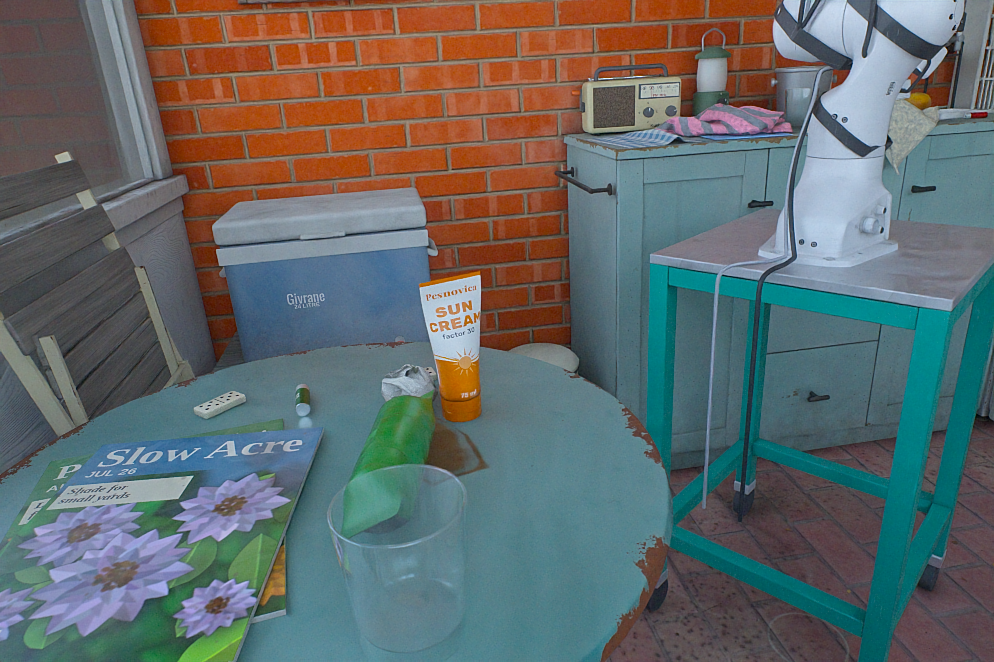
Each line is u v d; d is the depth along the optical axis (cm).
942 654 120.7
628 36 180.3
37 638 40.1
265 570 44.7
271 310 152.7
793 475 175.1
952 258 97.4
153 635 39.8
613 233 154.8
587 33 178.3
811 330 168.8
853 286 88.8
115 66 153.4
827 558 145.5
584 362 194.6
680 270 106.4
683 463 180.2
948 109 175.4
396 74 173.9
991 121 156.0
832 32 96.4
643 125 175.6
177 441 62.0
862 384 177.2
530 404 67.1
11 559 47.3
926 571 132.5
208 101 168.6
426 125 179.4
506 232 193.2
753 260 102.2
